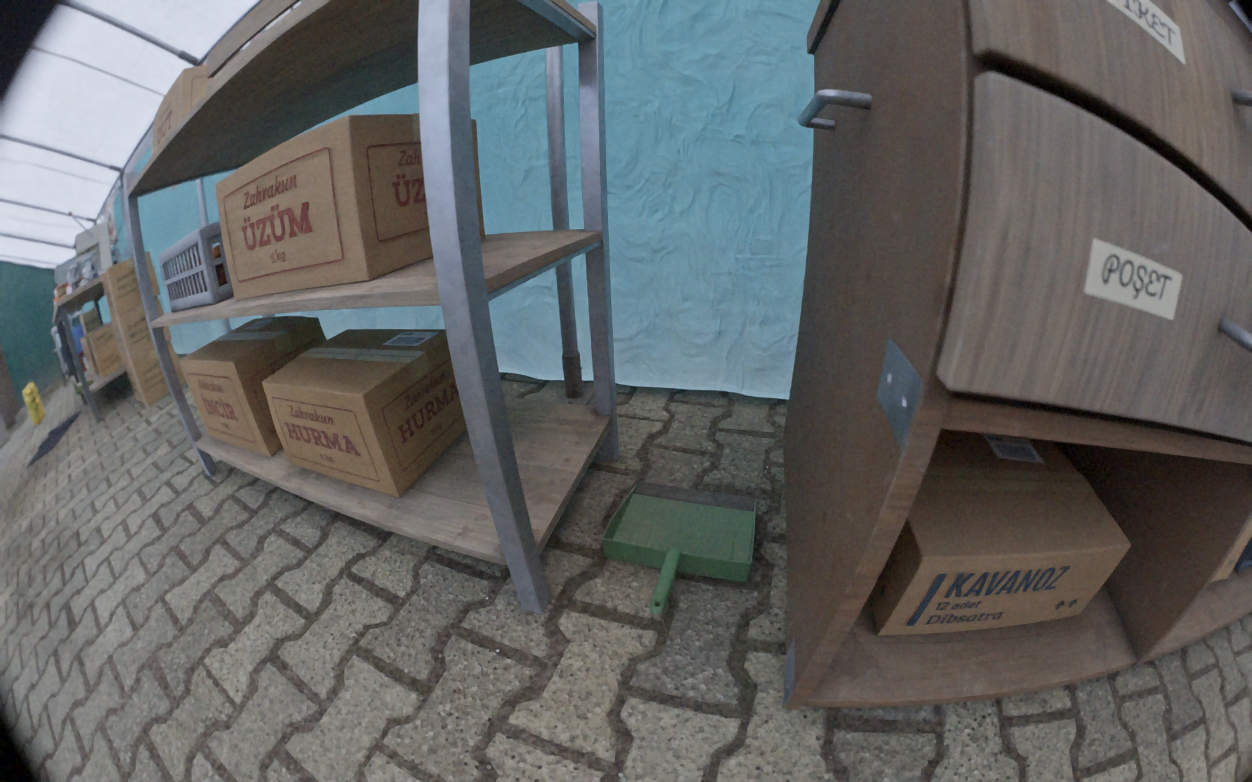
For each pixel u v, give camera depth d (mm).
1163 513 313
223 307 500
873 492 271
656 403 1191
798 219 910
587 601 643
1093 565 345
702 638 579
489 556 572
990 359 169
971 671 378
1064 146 110
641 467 948
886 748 392
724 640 573
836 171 434
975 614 412
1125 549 322
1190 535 244
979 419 209
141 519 639
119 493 701
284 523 737
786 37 709
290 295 466
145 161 1193
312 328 862
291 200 419
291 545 685
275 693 409
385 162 441
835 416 415
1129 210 107
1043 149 115
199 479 831
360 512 627
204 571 570
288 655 474
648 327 1133
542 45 571
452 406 800
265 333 783
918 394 209
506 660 540
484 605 627
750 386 1149
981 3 92
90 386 1118
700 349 1145
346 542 714
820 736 427
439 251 360
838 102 283
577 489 881
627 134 900
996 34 96
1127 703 283
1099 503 396
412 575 665
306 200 416
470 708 467
